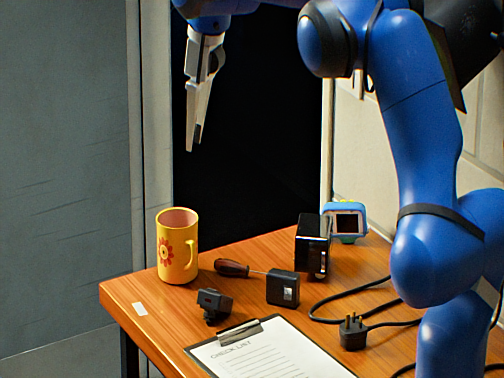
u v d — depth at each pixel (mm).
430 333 2251
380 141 3063
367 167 3125
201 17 2672
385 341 2743
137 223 4362
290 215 5515
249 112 6364
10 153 3997
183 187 5718
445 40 2358
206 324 2794
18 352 4208
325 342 2739
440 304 2175
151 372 4546
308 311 2836
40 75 3972
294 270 2928
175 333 2766
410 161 2177
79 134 4093
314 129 6210
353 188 3189
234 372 2642
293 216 5508
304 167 5889
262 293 2895
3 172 4004
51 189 4099
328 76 2248
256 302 2865
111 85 4098
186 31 7222
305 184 5757
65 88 4025
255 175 5810
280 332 2759
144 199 4337
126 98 4137
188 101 2754
